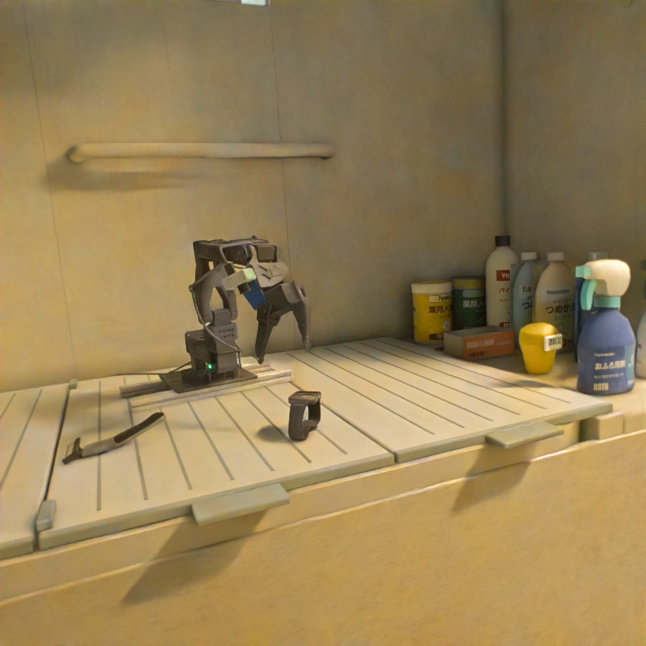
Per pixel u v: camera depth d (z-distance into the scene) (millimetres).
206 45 1185
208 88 1198
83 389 1086
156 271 1205
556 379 988
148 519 564
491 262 1332
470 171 1479
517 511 744
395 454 675
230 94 1217
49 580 529
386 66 1348
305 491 620
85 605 541
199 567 581
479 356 1167
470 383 950
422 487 682
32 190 1096
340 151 1331
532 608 778
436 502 689
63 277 1137
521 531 751
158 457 710
